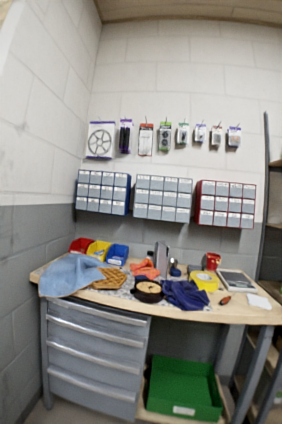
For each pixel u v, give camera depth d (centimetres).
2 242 59.6
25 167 70.3
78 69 104.2
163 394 75.8
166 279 82.4
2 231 59.6
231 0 93.5
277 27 99.2
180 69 113.8
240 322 52.3
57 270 78.2
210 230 103.2
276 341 75.5
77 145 116.0
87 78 118.7
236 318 52.8
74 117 107.6
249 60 103.5
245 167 101.0
